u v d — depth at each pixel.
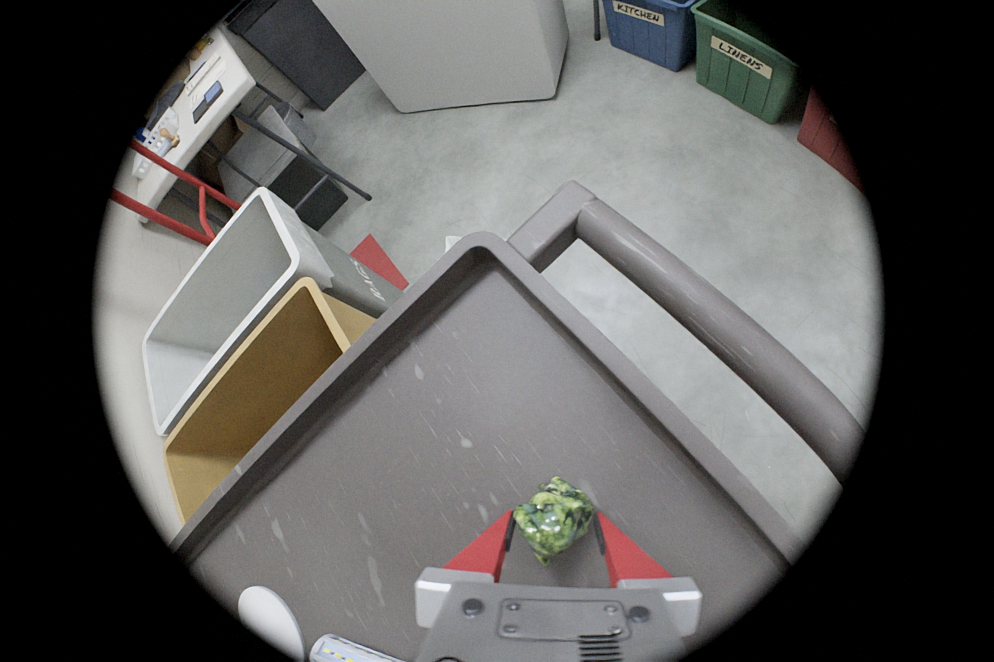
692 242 1.057
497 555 0.134
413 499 0.240
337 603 0.236
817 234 0.924
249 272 0.777
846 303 0.848
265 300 0.565
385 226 1.528
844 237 0.888
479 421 0.239
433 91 1.506
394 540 0.236
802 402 0.157
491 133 1.466
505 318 0.253
